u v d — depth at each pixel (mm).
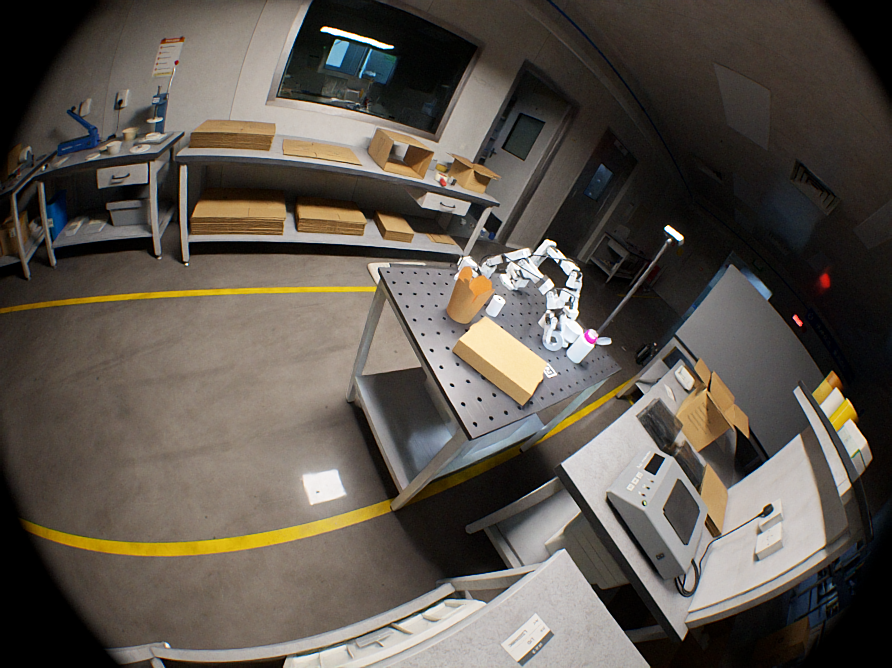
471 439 603
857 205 696
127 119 780
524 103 3342
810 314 3695
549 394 812
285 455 1003
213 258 1539
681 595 435
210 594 435
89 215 850
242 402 1060
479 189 2359
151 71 683
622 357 3031
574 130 3020
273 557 682
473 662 269
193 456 771
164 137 971
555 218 4252
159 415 775
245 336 1300
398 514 1037
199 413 905
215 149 1120
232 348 1211
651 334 4198
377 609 696
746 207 3772
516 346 838
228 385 1073
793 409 1112
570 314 858
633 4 1207
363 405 1142
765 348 1341
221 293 1395
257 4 842
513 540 951
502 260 961
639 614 872
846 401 317
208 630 314
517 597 396
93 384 591
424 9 1437
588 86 2580
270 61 1250
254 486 842
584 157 3435
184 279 1302
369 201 2576
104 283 892
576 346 980
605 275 5487
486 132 2594
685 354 1873
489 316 981
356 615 647
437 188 2017
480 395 701
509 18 1707
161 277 1206
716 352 1659
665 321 5382
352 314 1788
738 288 1501
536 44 1997
